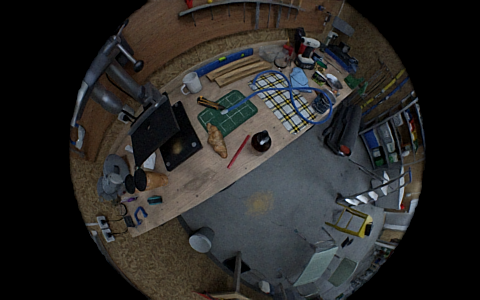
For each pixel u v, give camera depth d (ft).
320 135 4.636
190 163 1.412
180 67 1.404
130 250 0.665
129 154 1.422
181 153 1.346
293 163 4.366
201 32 0.941
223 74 1.684
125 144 1.466
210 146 1.462
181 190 1.331
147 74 0.983
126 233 0.950
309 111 1.579
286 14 0.952
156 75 1.187
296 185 4.179
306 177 4.242
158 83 1.353
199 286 1.316
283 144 1.473
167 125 0.827
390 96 1.589
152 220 1.189
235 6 0.645
